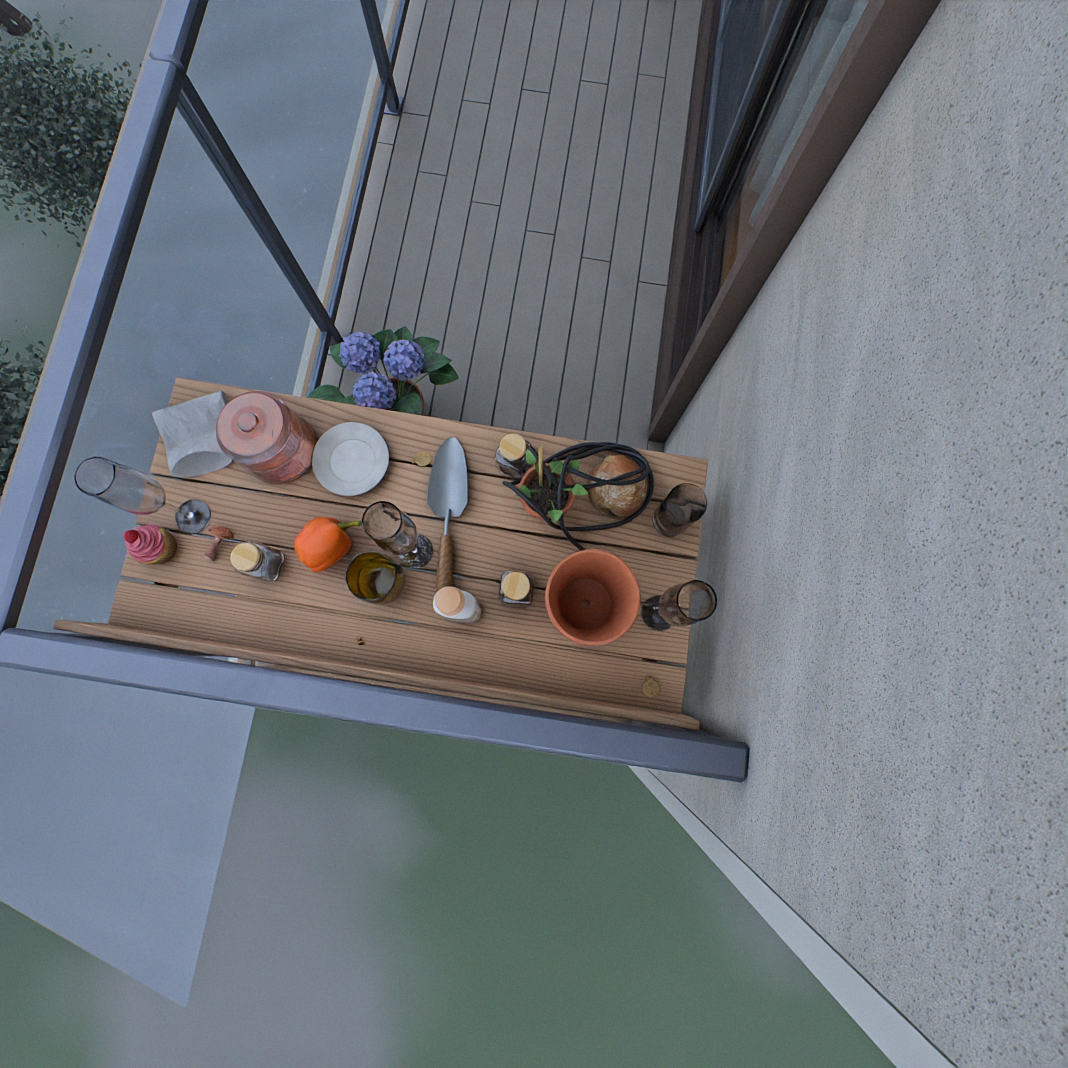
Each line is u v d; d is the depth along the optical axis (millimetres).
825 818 552
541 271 1827
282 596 917
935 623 441
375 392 1373
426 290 1806
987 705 380
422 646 908
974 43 505
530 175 1887
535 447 971
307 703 749
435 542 938
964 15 526
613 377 1769
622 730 752
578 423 1740
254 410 862
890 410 548
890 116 637
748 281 999
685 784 1012
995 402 415
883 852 460
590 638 815
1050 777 327
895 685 478
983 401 427
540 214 1863
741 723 798
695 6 2022
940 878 397
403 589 923
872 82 653
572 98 1943
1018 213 421
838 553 604
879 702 496
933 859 406
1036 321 389
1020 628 363
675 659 914
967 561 418
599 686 903
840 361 667
